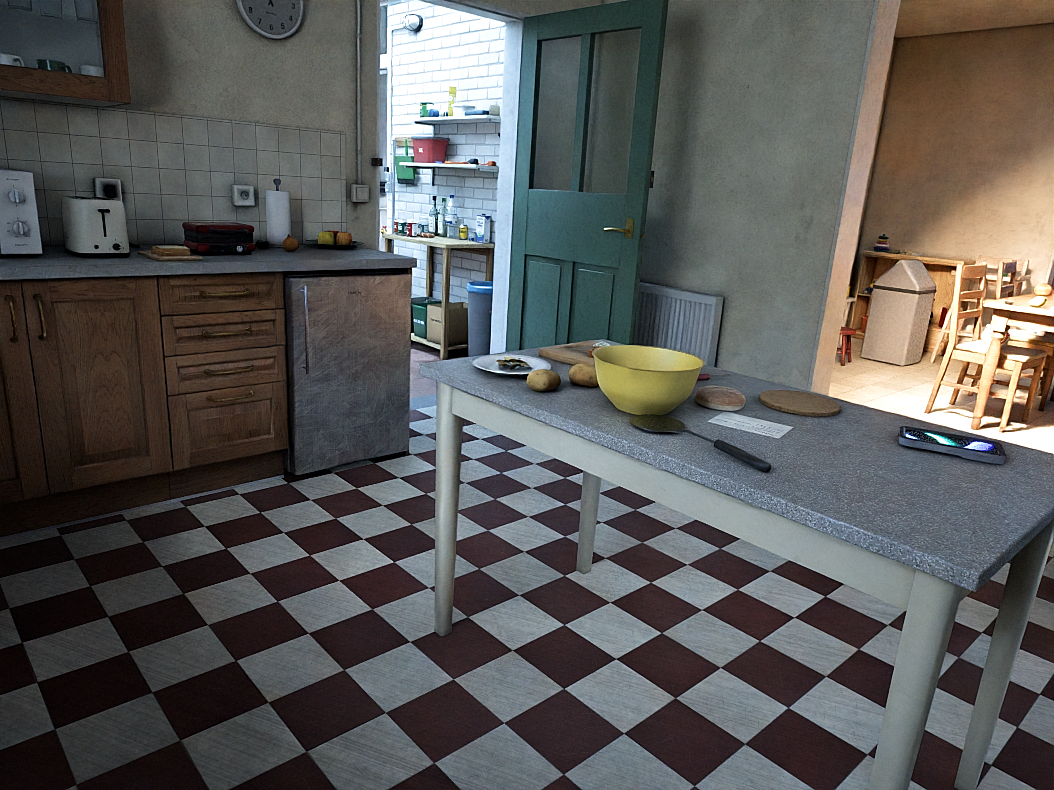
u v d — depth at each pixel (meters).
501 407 1.710
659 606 2.273
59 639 1.939
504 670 1.927
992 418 4.623
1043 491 1.253
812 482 1.228
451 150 5.507
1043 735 1.811
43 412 2.350
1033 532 1.116
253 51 3.047
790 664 2.027
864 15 3.216
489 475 3.214
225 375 2.726
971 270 4.473
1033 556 1.442
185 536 2.519
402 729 1.699
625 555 2.579
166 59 2.842
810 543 1.173
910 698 1.078
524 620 2.155
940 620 1.029
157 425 2.598
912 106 6.719
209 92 2.973
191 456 2.708
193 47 2.894
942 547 1.019
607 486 3.174
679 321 4.067
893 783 1.119
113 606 2.097
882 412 1.678
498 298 4.467
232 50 2.992
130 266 2.378
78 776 1.512
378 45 3.405
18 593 2.131
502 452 3.500
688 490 1.340
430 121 5.397
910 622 1.061
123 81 2.484
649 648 2.059
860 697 1.909
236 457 2.826
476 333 5.058
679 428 1.448
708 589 2.389
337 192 3.441
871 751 1.722
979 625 2.279
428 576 2.362
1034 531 1.119
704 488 1.312
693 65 3.880
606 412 1.545
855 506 1.140
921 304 5.874
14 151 2.591
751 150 3.705
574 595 2.304
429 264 5.855
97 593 2.155
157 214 2.949
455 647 2.009
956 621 2.294
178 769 1.546
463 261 5.596
